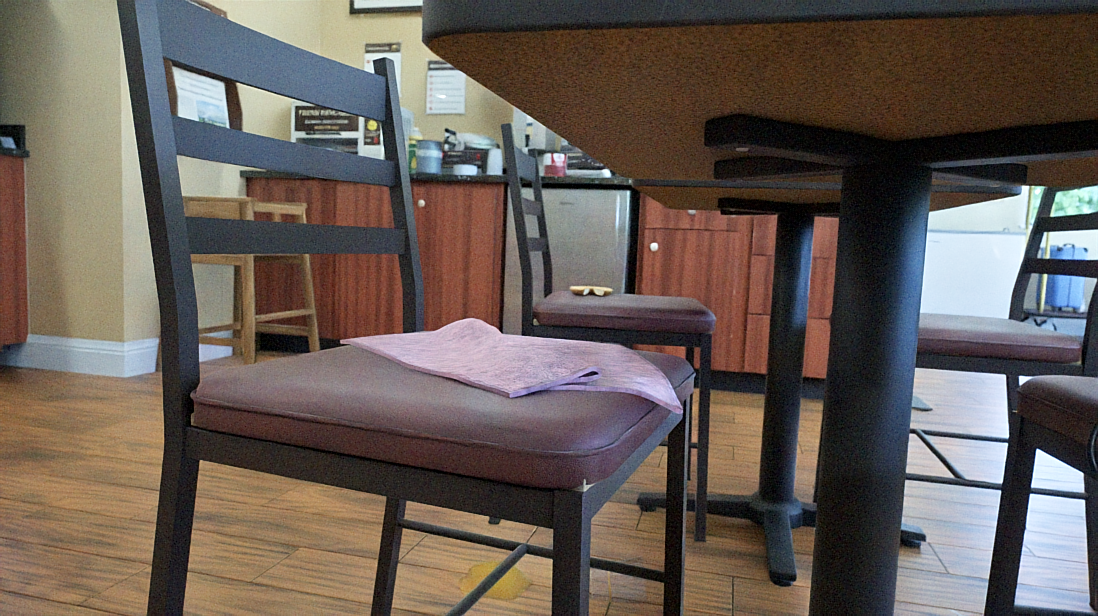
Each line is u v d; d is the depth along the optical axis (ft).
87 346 9.475
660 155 2.635
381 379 2.044
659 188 4.148
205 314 10.785
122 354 9.330
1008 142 1.810
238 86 11.173
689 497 5.323
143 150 2.029
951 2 0.995
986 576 4.529
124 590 3.912
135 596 3.853
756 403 9.368
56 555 4.288
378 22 12.916
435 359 2.405
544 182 10.109
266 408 1.898
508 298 10.554
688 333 4.802
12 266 9.465
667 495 2.836
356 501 5.354
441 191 10.601
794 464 5.090
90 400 8.064
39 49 9.339
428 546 4.628
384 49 12.917
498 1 1.153
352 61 13.101
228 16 10.862
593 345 2.813
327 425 1.834
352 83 2.989
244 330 9.467
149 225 2.041
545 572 4.332
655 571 2.912
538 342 2.836
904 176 2.052
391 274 10.907
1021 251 18.569
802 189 3.824
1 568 4.101
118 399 8.163
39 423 7.065
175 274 2.030
